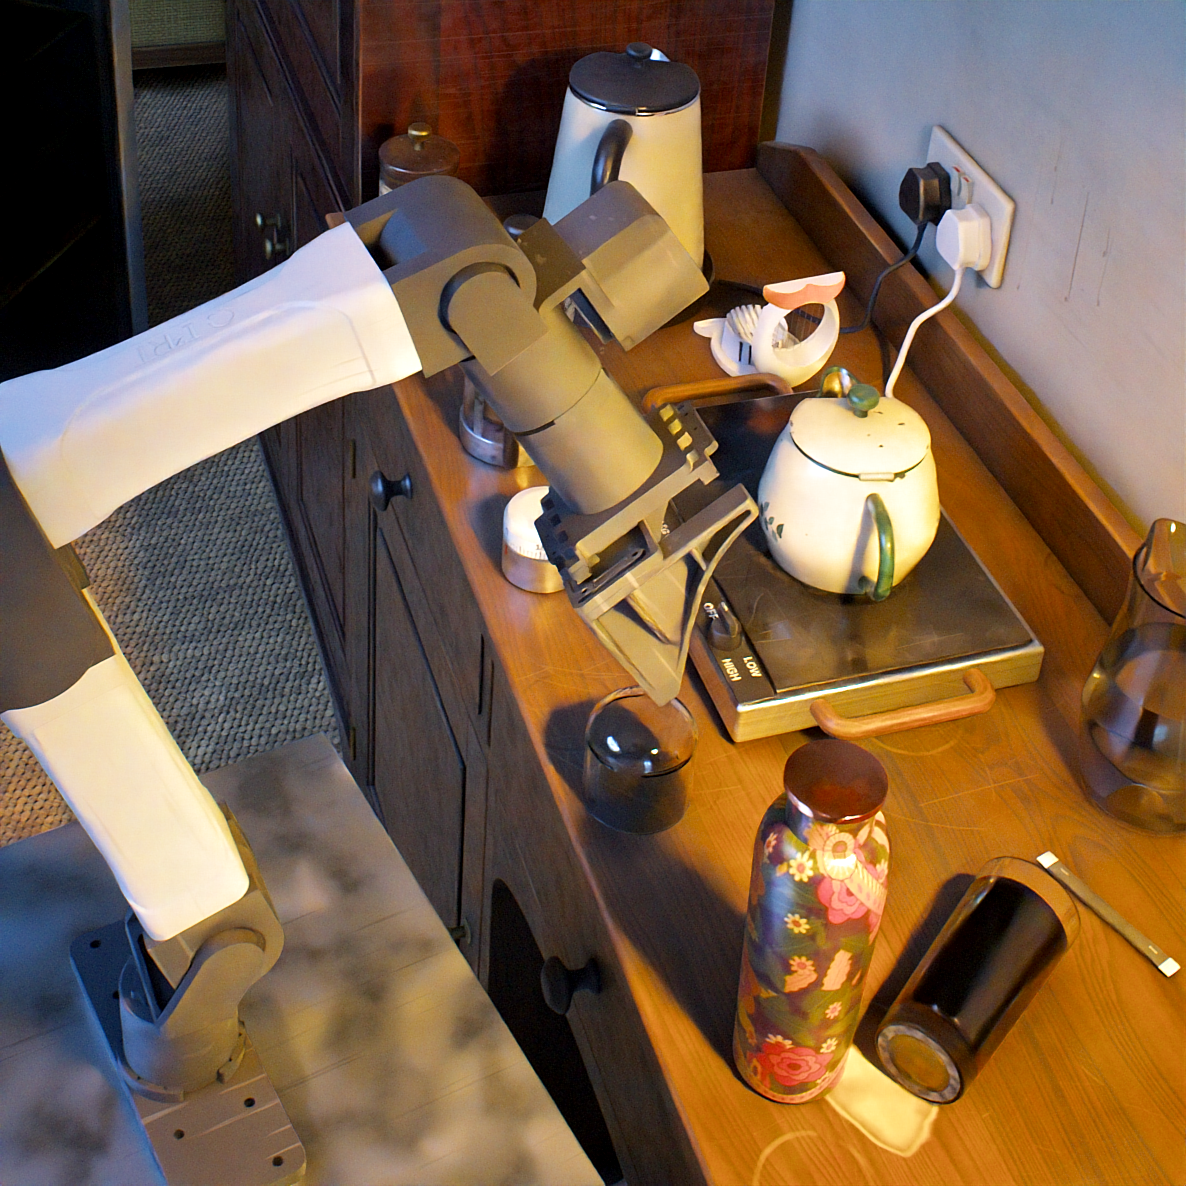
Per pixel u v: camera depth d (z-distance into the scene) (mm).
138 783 967
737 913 1261
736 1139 1124
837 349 1824
